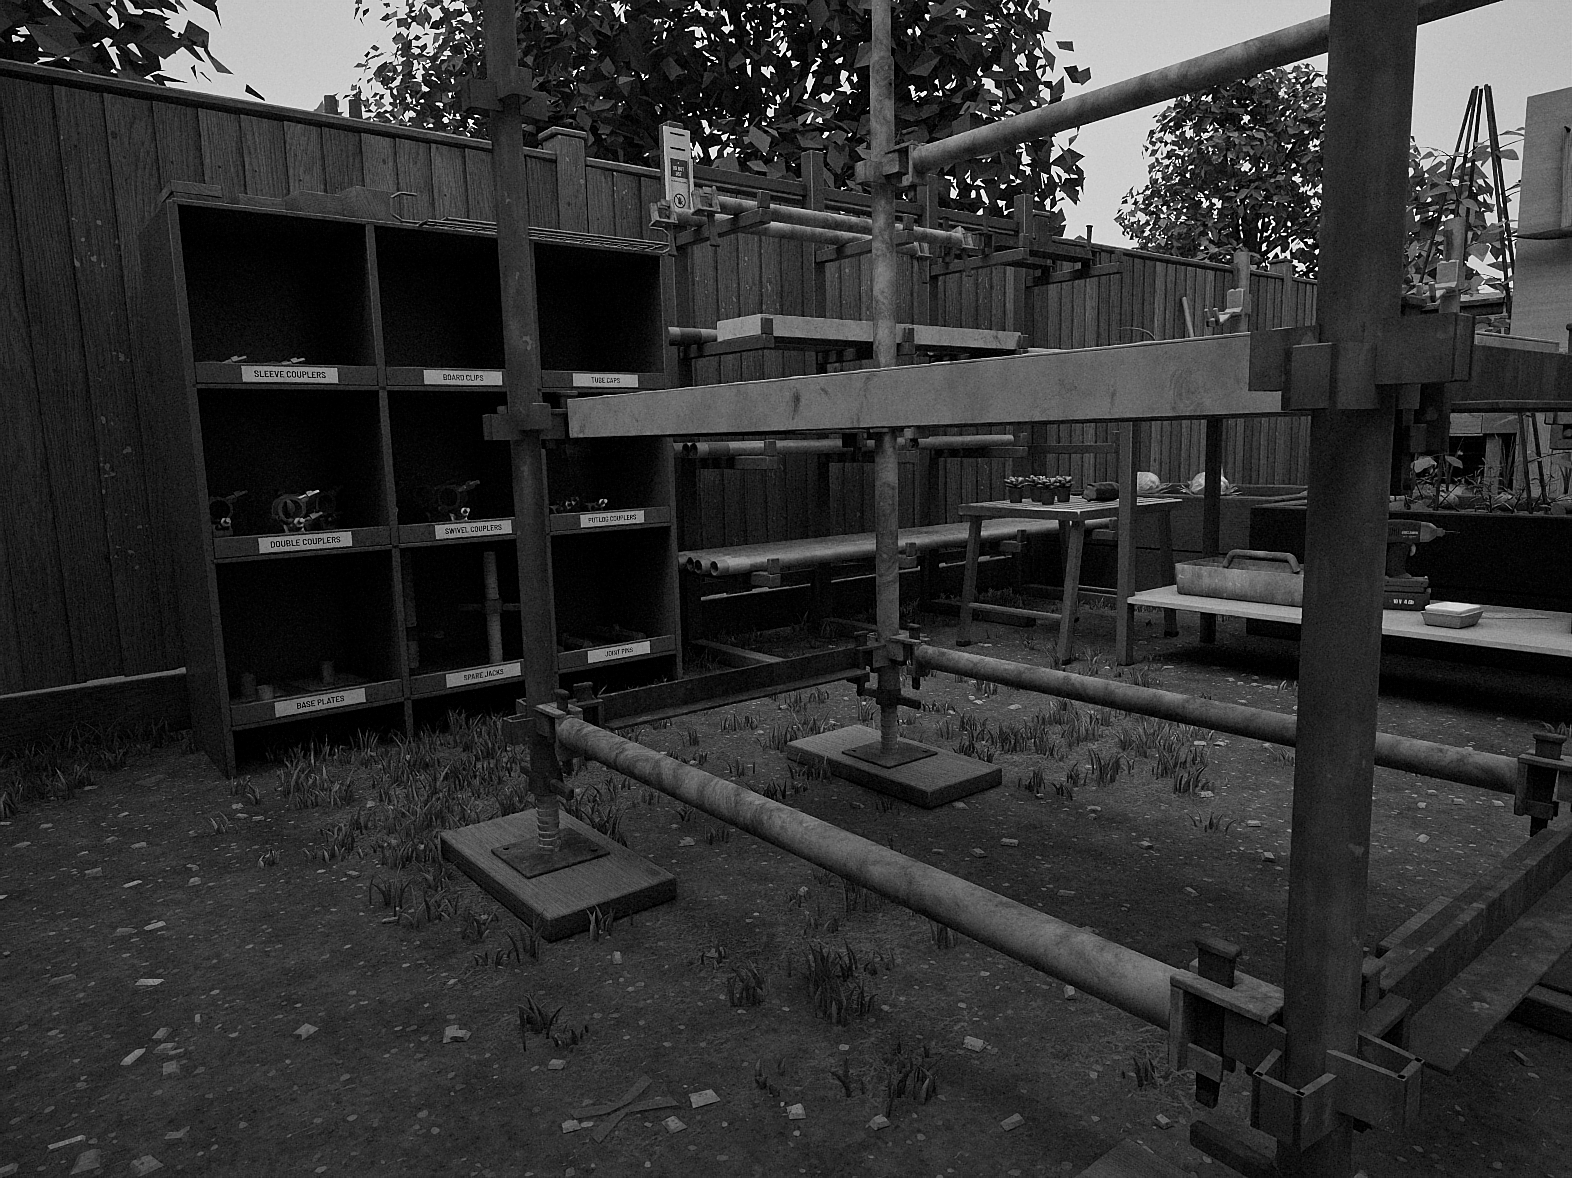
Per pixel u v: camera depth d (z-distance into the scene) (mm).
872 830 1923
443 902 1664
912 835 1894
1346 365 621
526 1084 1184
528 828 1868
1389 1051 712
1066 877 1699
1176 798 2051
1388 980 809
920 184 2012
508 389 1627
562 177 3262
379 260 2820
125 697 2649
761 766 2316
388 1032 1297
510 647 2988
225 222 2322
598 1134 1091
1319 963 707
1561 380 924
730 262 3701
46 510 2514
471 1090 1176
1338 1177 726
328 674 2701
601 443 3251
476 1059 1235
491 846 1788
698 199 2981
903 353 3420
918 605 4303
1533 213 2726
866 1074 1187
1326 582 675
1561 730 2397
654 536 3061
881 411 1106
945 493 4537
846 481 4147
